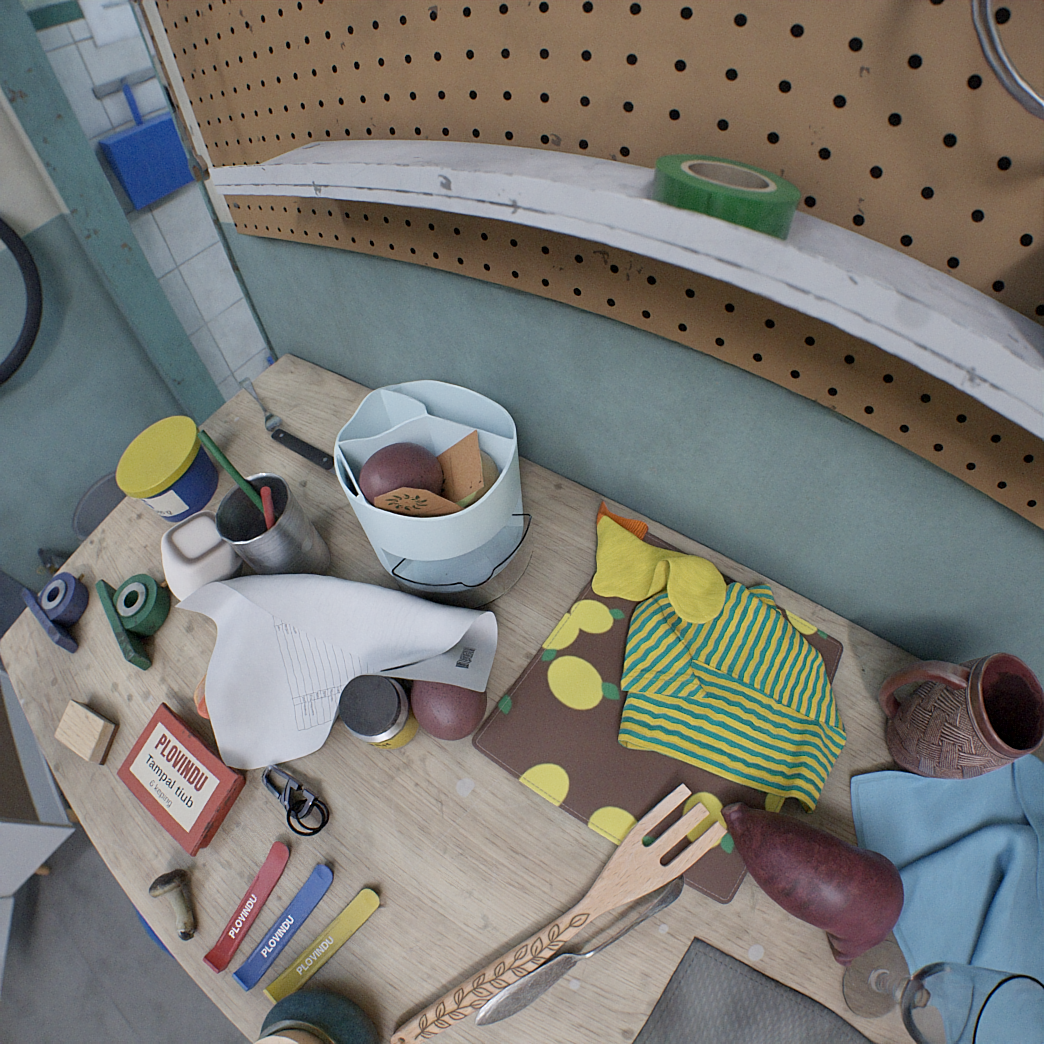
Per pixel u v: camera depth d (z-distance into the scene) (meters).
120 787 0.321
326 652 0.396
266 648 0.378
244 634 0.375
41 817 0.753
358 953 0.266
